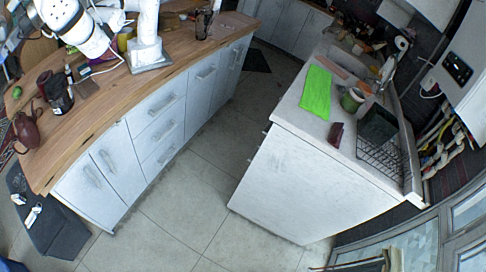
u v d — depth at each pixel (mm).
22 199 438
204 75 1116
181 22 1085
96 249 834
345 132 685
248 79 2226
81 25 244
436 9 552
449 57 516
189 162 1432
